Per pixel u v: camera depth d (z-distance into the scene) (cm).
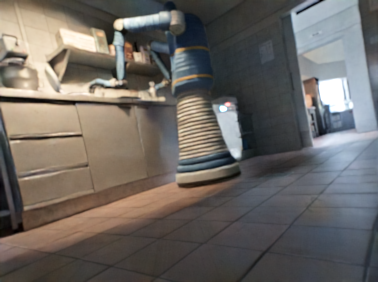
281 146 410.0
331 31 553.0
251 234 80.1
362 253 58.8
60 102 186.4
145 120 245.9
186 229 97.7
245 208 111.7
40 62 237.8
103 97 211.3
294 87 399.1
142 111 244.6
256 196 131.1
